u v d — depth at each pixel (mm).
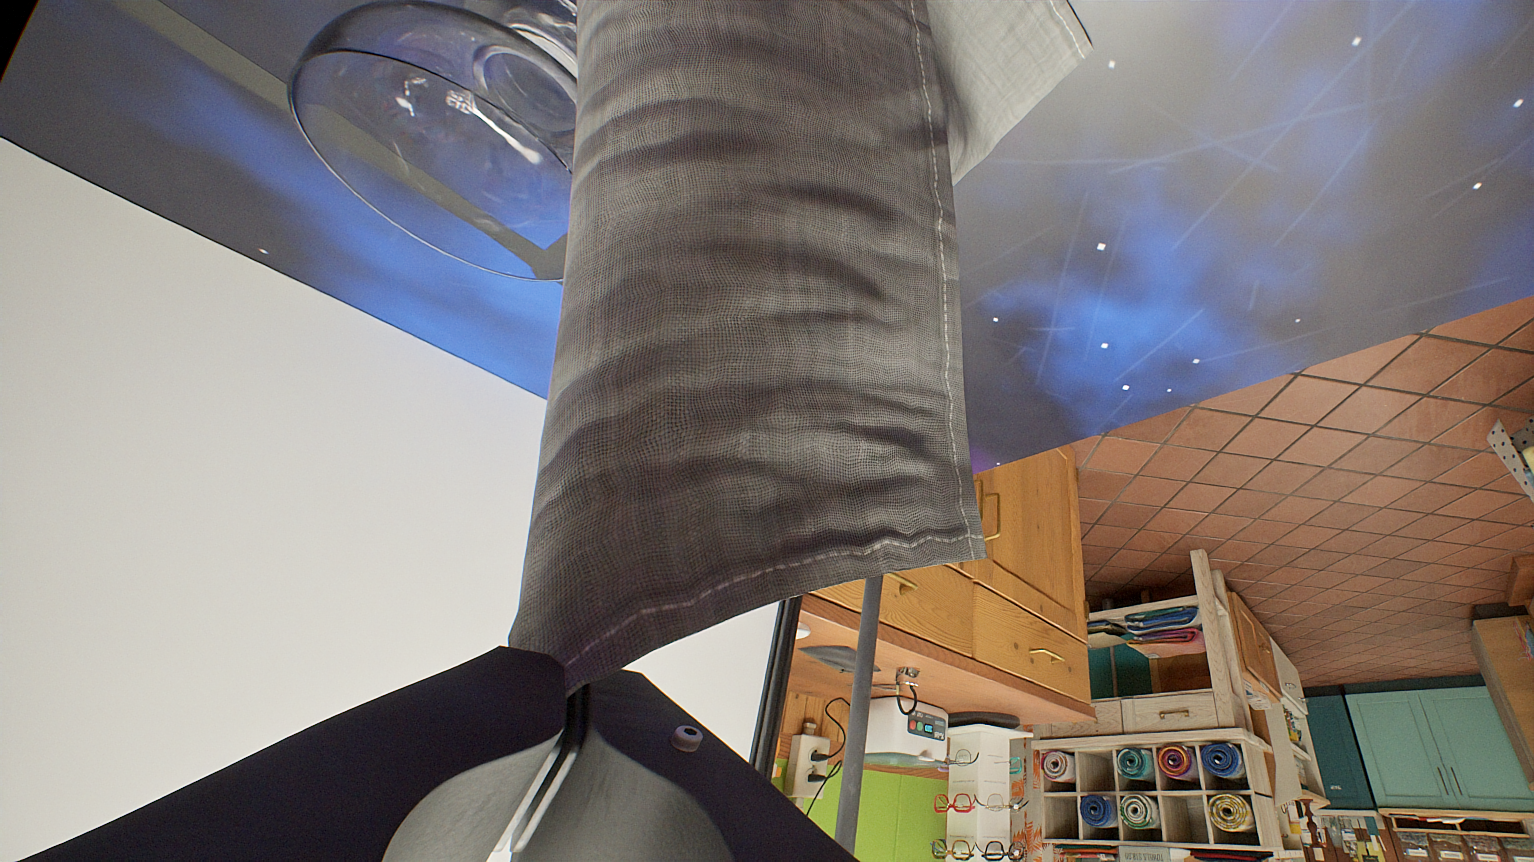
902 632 973
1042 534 1541
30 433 349
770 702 662
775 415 118
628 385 106
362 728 61
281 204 398
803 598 819
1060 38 298
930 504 144
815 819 1256
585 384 106
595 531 97
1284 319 459
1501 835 4233
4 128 360
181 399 394
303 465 428
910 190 160
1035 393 544
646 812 74
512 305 465
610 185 122
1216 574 2862
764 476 113
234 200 398
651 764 76
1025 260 418
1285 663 3736
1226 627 2732
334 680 413
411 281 448
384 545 449
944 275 164
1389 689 4699
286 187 388
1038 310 458
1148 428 1900
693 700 609
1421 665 4307
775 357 120
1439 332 1514
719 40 139
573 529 97
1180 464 2077
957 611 1122
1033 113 332
